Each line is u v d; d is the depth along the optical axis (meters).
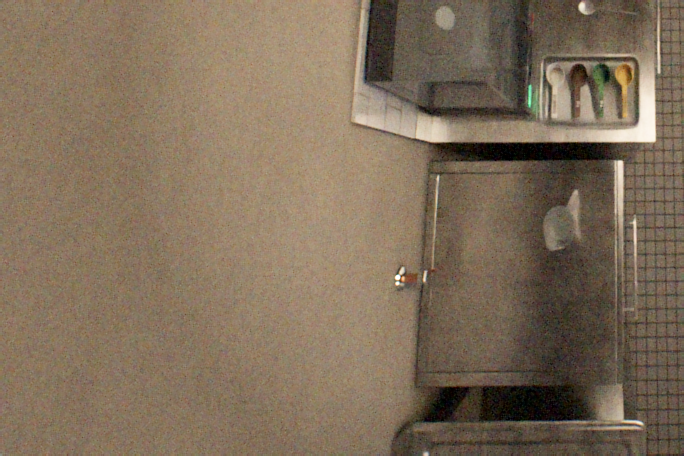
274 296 0.711
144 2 0.516
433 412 1.249
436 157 1.357
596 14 1.346
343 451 0.891
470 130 1.287
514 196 1.288
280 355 0.724
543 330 1.232
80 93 0.454
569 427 1.166
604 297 1.247
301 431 0.772
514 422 1.168
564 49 1.328
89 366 0.461
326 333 0.839
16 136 0.406
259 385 0.681
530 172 1.300
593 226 1.277
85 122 0.458
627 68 1.311
